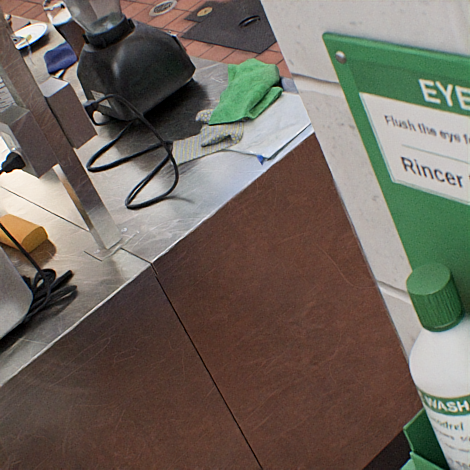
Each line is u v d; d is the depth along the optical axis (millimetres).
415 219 780
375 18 677
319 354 2332
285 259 2208
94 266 2068
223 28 5029
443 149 698
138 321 2035
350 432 2450
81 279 2050
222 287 2131
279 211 2167
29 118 1908
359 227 866
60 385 1970
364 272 2348
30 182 2449
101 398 2030
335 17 709
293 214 2190
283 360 2275
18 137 1905
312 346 2314
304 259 2238
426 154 716
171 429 2146
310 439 2381
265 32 4820
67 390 1982
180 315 2088
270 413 2291
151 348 2068
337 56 720
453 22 623
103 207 2058
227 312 2154
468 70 630
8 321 1955
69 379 1978
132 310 2021
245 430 2262
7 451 1940
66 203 2308
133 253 2053
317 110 801
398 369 2491
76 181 2010
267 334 2231
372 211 834
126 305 2010
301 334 2286
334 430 2418
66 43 3000
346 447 2455
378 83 707
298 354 2296
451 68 641
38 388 1945
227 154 2208
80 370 1987
